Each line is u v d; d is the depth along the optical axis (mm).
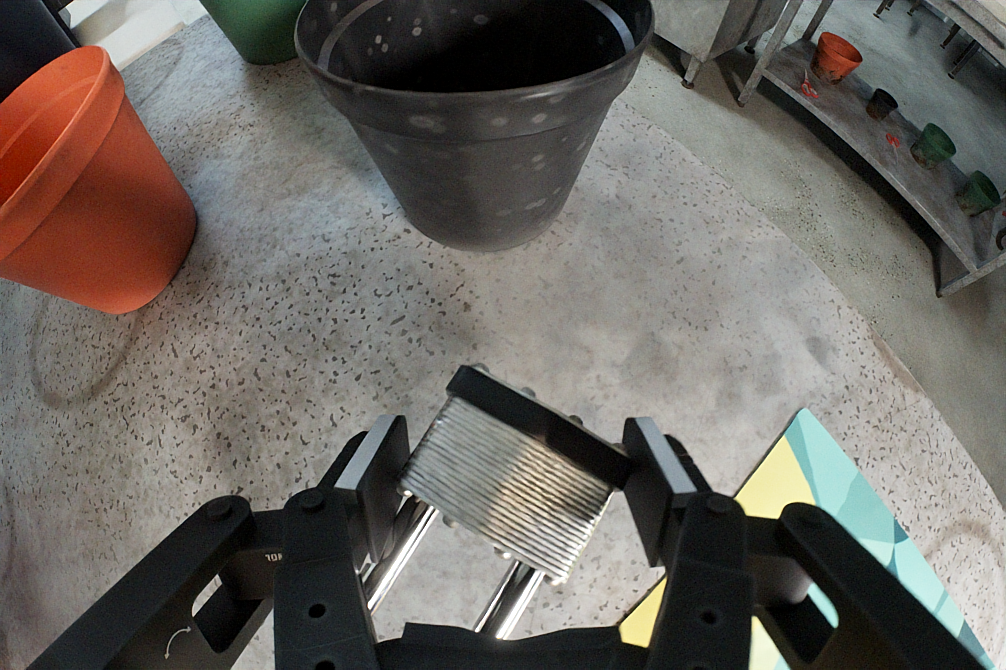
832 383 161
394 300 175
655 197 195
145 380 162
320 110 220
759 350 167
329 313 173
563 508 94
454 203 139
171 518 141
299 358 166
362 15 131
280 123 217
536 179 131
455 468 97
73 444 149
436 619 132
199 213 195
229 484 147
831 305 175
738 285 178
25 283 116
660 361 166
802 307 175
